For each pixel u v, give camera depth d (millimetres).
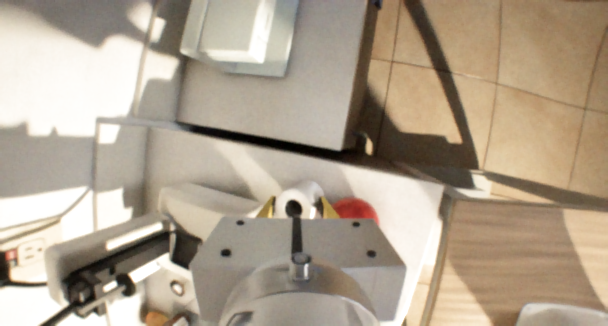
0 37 182
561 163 943
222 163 369
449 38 1045
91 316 324
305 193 266
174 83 438
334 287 95
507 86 994
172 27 392
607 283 262
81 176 300
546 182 972
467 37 1022
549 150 957
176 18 394
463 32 1024
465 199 323
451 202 334
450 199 339
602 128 875
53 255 161
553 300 282
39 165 234
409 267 313
